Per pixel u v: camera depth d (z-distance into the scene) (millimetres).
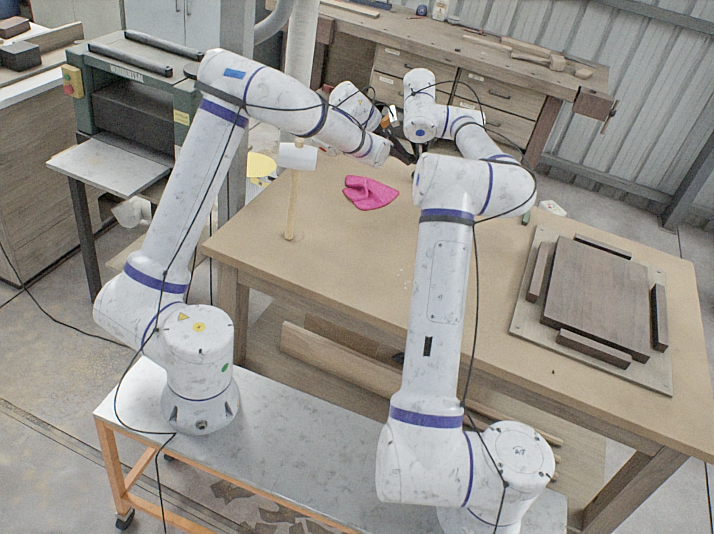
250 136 3842
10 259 2298
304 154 1525
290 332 2056
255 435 1397
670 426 1401
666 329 1624
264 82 1209
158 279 1289
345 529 1282
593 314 1623
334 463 1373
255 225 1762
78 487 1837
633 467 1577
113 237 2818
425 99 1694
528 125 3279
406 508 1313
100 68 1837
